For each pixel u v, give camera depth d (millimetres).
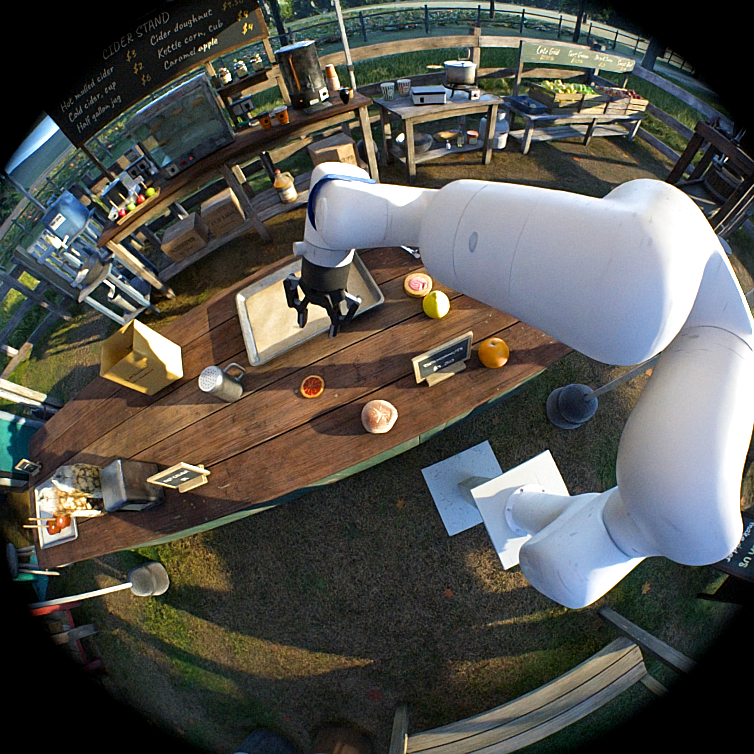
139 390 684
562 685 706
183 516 594
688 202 91
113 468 505
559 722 605
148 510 606
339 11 1081
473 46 1954
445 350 579
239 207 2025
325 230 259
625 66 1629
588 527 220
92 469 510
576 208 103
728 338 106
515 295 137
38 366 2314
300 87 1327
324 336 727
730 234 1716
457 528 1295
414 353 680
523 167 2233
